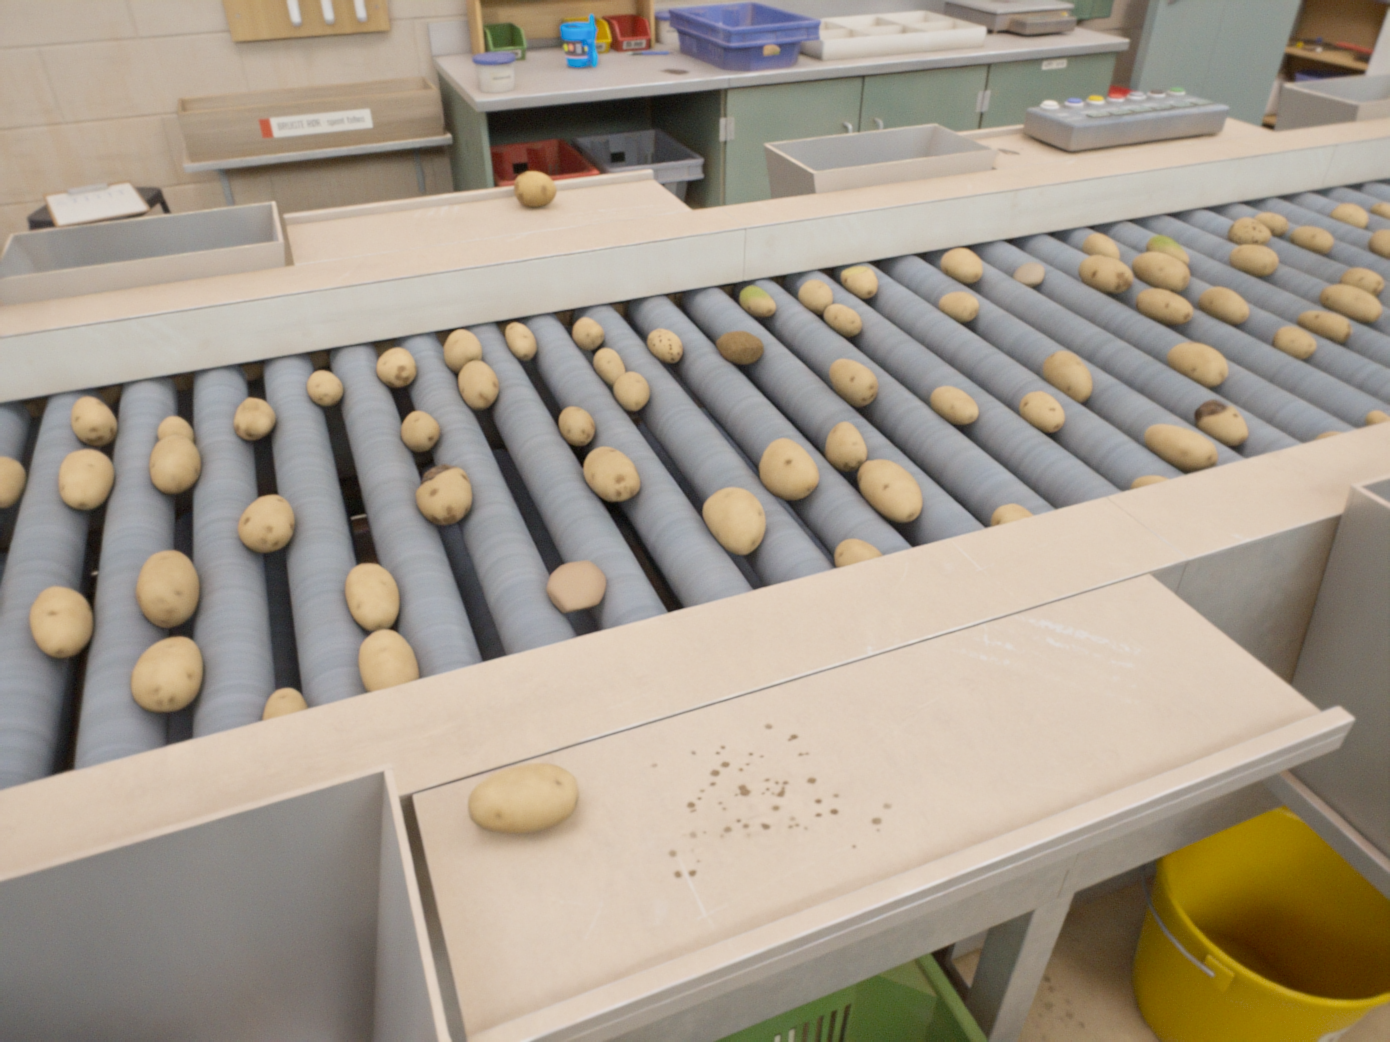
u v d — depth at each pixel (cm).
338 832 55.2
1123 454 101.6
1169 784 55.1
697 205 311.6
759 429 106.4
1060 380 113.4
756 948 47.3
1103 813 53.5
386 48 295.3
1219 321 127.2
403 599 83.7
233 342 116.1
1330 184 170.7
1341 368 118.5
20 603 82.6
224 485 97.1
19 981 52.4
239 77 285.2
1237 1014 108.6
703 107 292.4
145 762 58.3
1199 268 144.0
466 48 301.4
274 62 286.5
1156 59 375.9
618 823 54.6
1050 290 139.0
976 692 62.6
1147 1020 123.4
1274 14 400.2
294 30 281.4
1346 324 122.7
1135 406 109.5
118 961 54.3
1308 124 186.4
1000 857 51.3
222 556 87.7
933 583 71.5
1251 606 81.1
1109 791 56.2
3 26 258.7
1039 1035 122.7
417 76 302.7
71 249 126.9
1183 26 374.8
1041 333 125.5
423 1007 45.6
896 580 71.8
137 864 51.0
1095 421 106.3
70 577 88.6
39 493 96.1
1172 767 57.6
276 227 125.9
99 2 263.6
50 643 77.1
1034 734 59.7
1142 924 134.9
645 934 49.2
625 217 136.3
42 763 71.4
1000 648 65.9
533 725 60.5
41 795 56.3
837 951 87.0
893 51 296.6
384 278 118.9
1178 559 73.6
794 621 68.2
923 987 111.5
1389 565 75.9
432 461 142.4
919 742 59.3
